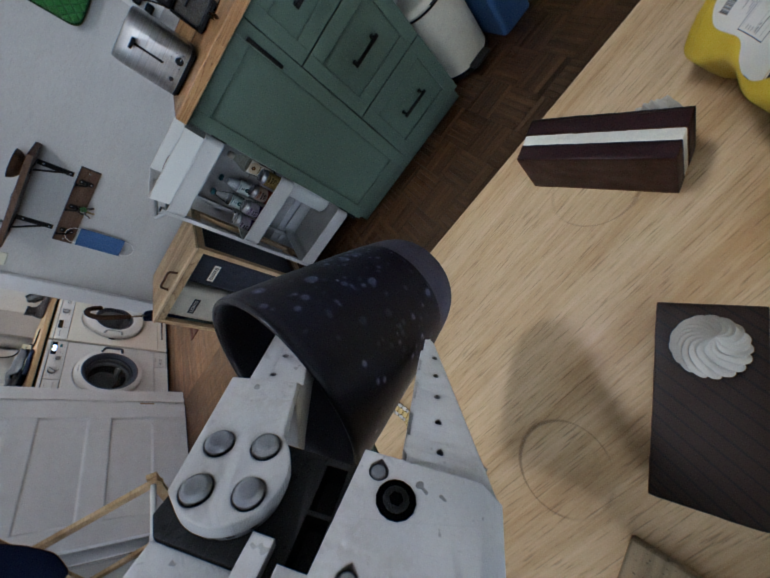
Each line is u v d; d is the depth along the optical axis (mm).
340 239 1825
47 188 1398
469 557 60
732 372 184
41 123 1270
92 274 1691
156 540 62
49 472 1776
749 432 179
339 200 1499
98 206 1524
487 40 1493
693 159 264
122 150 1439
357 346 119
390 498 67
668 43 299
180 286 1492
